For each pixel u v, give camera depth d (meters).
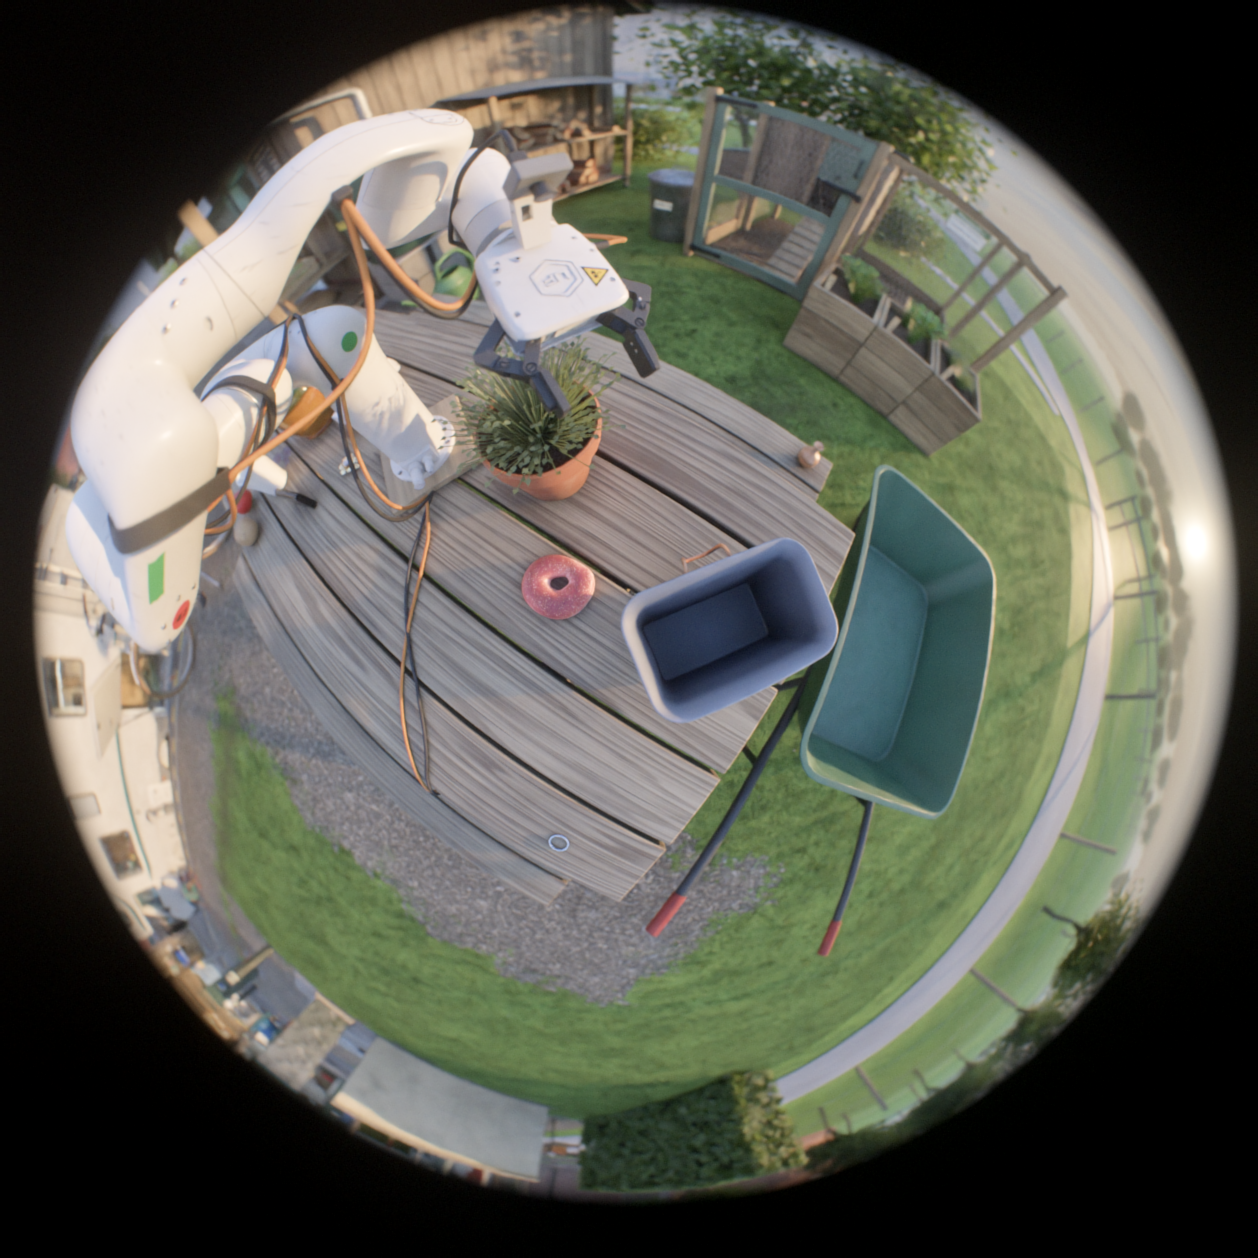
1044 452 1.509
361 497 0.468
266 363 0.132
